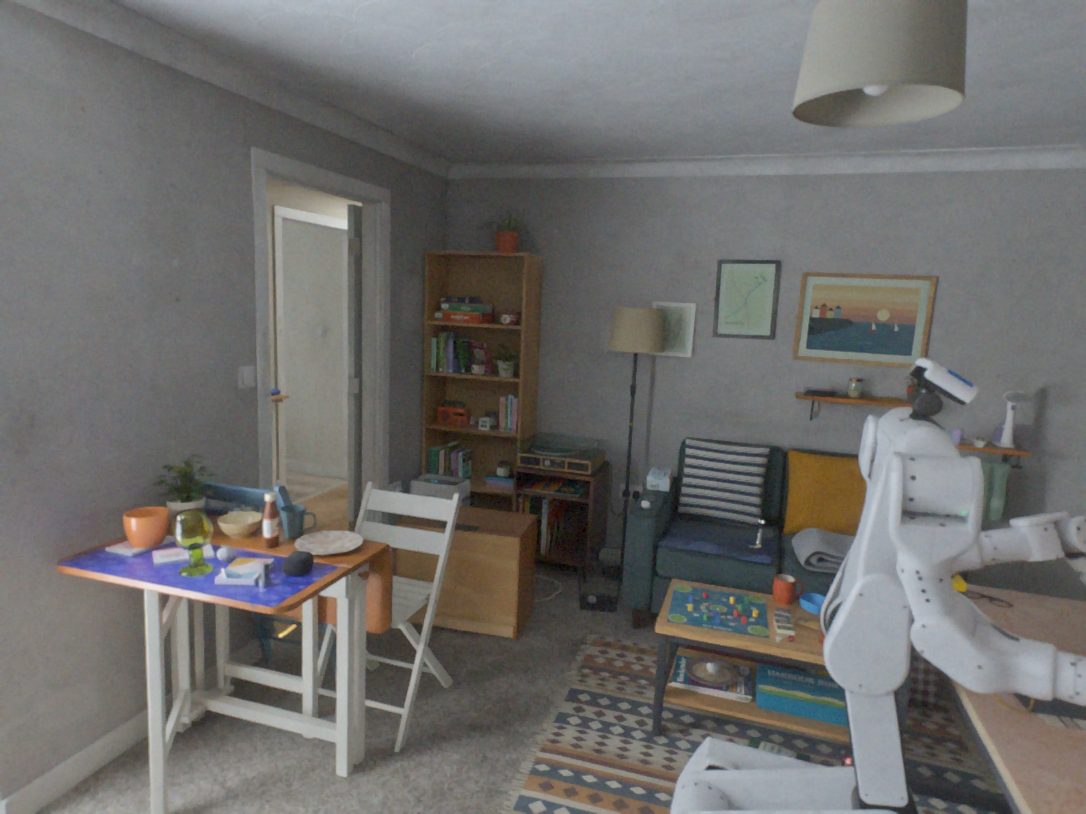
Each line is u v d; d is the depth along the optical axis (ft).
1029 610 6.005
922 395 4.545
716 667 8.653
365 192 11.114
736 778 5.700
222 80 8.204
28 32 6.190
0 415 6.219
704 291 12.589
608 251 13.029
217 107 8.205
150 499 7.783
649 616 11.505
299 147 9.609
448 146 12.135
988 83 7.811
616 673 9.680
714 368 12.715
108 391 7.178
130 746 7.808
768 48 6.957
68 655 7.047
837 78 4.316
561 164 12.952
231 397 8.795
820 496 11.193
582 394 13.558
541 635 10.693
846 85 4.272
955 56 4.217
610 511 13.701
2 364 6.196
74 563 6.687
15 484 6.394
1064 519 5.278
